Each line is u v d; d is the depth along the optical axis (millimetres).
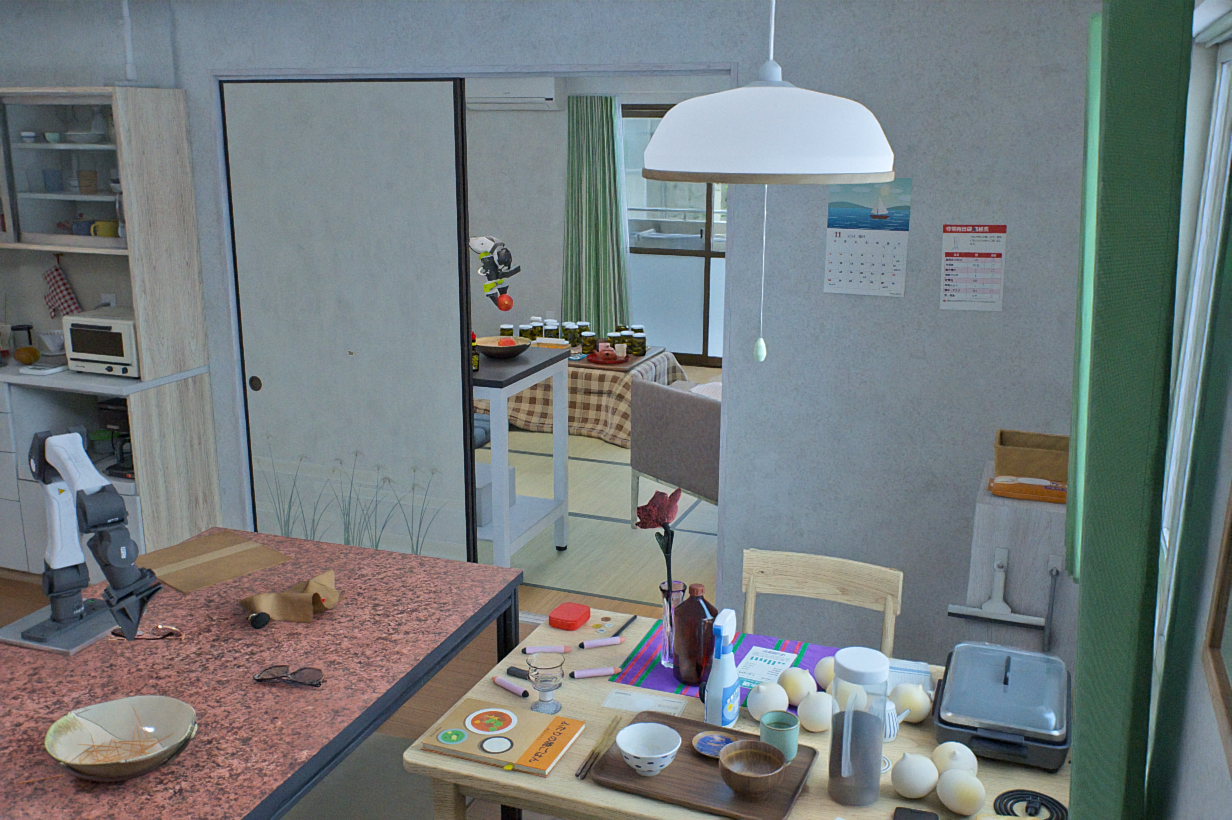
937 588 3667
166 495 4378
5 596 4487
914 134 3376
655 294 8966
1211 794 961
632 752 2045
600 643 2512
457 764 2051
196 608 2561
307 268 4296
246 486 4617
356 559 2857
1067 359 3365
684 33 3554
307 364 4397
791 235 3577
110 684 2211
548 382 6961
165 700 2029
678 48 3571
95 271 4617
